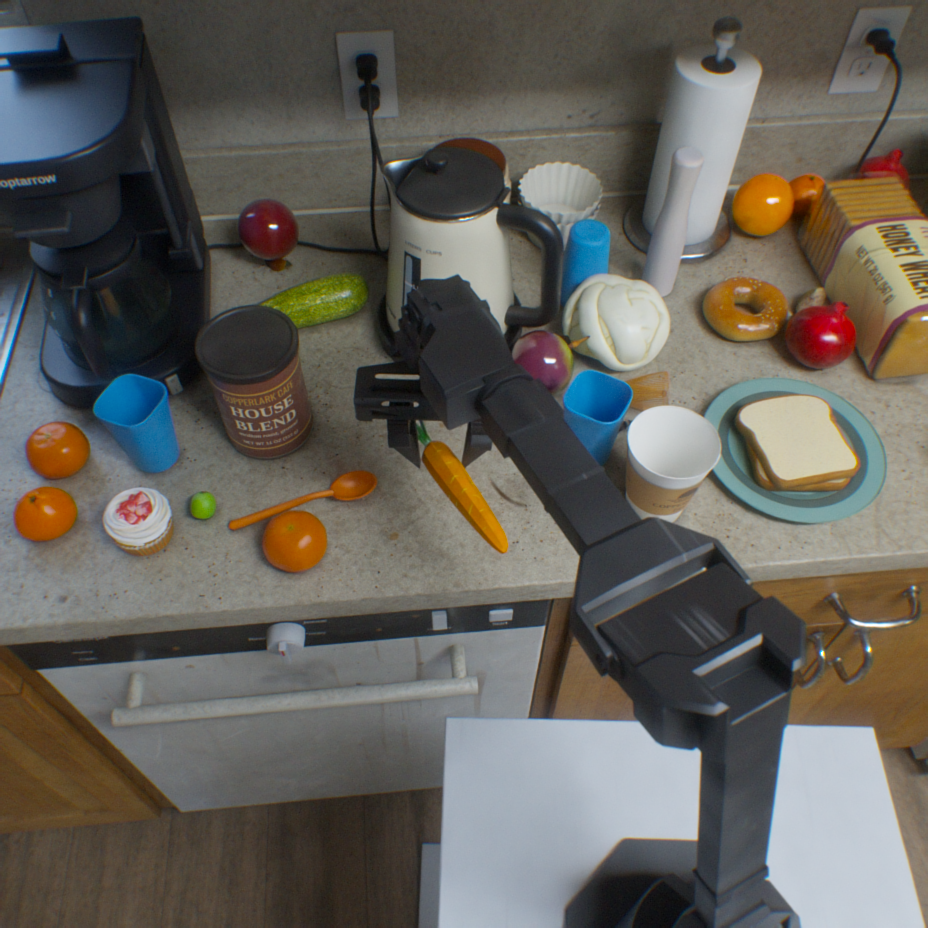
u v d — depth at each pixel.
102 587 0.864
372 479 0.927
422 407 0.732
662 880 0.700
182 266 1.061
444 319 0.621
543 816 0.807
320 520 0.910
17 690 1.013
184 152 1.127
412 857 1.564
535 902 0.765
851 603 1.029
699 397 1.009
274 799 1.489
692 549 0.509
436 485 0.936
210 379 0.875
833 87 1.145
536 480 0.552
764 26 1.073
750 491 0.912
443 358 0.598
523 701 1.213
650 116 1.161
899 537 0.897
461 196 0.877
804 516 0.893
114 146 0.779
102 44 0.863
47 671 0.990
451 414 0.593
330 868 1.553
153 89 0.908
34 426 0.985
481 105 1.125
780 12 1.060
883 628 0.983
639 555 0.505
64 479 0.942
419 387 0.744
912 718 1.456
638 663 0.458
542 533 0.900
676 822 0.804
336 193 1.190
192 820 1.602
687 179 0.967
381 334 1.039
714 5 1.045
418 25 1.032
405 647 1.028
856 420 0.968
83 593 0.860
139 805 1.424
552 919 0.757
